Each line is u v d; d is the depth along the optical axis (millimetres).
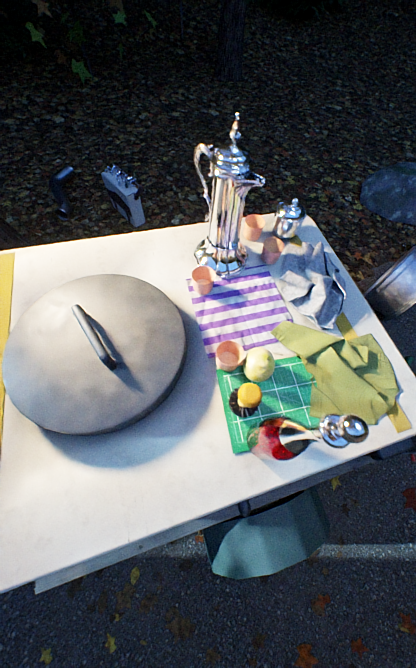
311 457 481
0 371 504
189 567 1167
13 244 1544
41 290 600
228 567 867
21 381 446
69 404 434
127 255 670
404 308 1580
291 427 308
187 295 627
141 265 659
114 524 411
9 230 1552
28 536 395
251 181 445
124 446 463
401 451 783
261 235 747
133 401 446
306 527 883
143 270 652
